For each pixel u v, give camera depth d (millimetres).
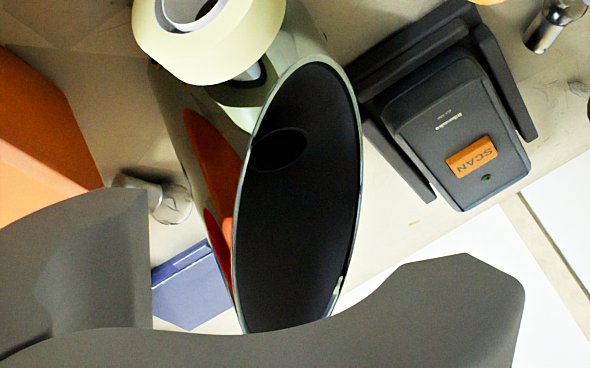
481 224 589
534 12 402
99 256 170
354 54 375
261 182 327
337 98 322
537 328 543
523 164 450
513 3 390
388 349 126
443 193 439
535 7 399
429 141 390
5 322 128
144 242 202
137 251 192
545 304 546
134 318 192
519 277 561
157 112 356
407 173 435
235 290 268
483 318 143
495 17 393
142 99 345
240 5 258
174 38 267
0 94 257
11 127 249
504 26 402
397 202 515
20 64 291
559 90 476
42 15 289
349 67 375
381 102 375
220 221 273
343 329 131
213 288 485
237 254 283
